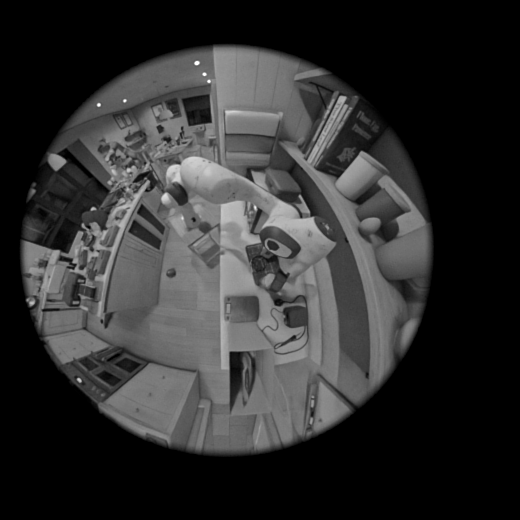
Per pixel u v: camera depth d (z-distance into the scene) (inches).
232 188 9.18
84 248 29.28
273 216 9.40
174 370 35.81
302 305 21.00
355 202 8.21
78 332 32.71
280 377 24.92
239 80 6.96
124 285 33.00
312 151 9.83
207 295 55.89
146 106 68.39
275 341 18.34
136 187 39.90
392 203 3.48
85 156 43.46
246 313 20.66
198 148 98.53
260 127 13.48
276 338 18.60
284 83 6.37
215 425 22.25
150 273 51.02
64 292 17.64
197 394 30.22
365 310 7.86
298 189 16.56
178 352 43.01
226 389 34.02
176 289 57.28
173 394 21.70
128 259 36.48
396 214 3.52
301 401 11.80
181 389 24.99
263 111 11.67
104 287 23.53
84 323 41.74
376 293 4.27
